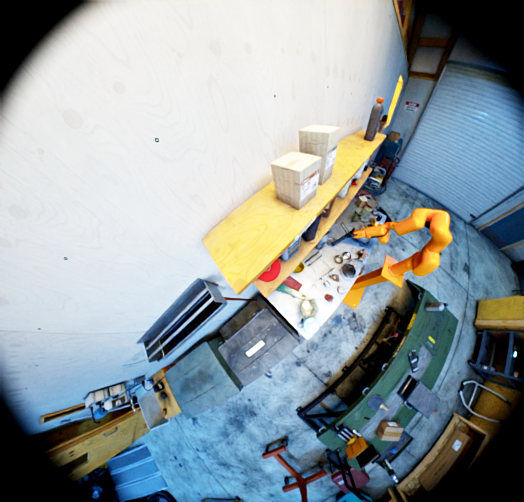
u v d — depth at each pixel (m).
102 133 0.056
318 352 1.167
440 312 0.520
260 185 0.342
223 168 0.233
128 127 0.076
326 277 0.832
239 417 0.853
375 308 1.198
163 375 0.662
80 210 0.078
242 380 0.594
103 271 0.143
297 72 0.138
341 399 0.756
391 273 0.648
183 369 0.681
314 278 0.854
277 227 0.266
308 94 0.198
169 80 0.066
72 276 0.090
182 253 0.293
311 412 0.758
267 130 0.228
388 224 0.563
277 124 0.229
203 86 0.097
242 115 0.171
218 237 0.297
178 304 0.391
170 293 0.337
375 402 0.406
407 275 1.203
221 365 0.676
